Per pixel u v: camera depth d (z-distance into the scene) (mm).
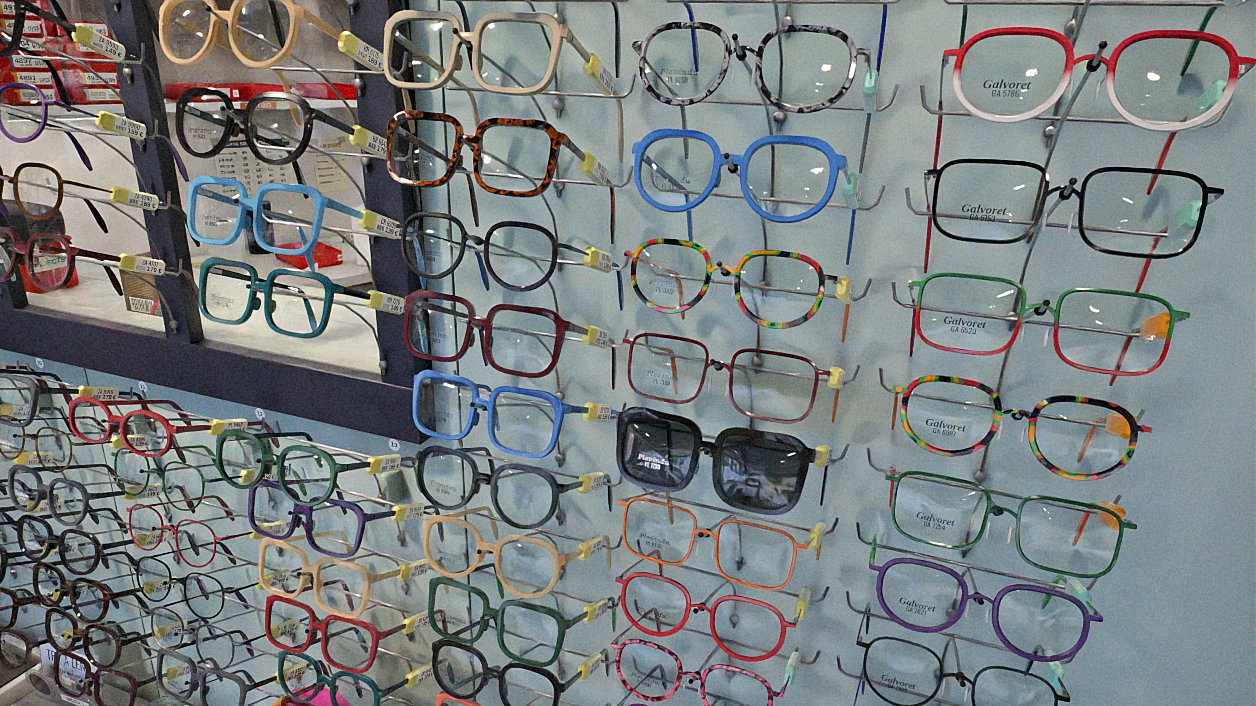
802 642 723
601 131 639
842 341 607
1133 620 607
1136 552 590
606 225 664
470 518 825
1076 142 522
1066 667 638
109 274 842
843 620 700
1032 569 623
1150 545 585
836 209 591
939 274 458
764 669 748
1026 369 578
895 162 566
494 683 891
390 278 733
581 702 850
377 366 822
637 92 618
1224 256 512
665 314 670
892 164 567
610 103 629
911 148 559
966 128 543
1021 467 601
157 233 826
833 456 655
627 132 631
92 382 986
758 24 570
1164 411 553
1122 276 536
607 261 604
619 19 583
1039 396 580
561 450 754
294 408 833
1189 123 383
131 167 2834
